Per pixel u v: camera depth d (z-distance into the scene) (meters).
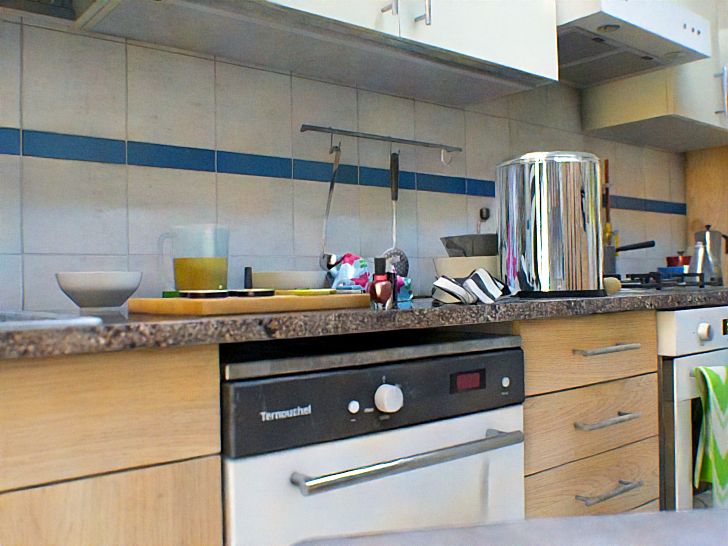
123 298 1.224
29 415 0.762
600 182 1.499
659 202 2.783
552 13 1.803
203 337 0.853
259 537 0.925
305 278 1.431
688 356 1.612
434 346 1.140
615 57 2.063
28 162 1.314
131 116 1.443
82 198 1.377
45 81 1.336
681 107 2.227
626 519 0.649
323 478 0.925
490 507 1.213
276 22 1.332
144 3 1.253
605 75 2.249
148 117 1.466
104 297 1.193
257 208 1.626
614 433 1.484
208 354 0.900
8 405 0.749
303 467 0.972
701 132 2.486
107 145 1.410
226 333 0.872
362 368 1.042
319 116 1.744
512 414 1.256
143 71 1.461
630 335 1.533
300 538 0.966
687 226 2.903
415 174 1.946
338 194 1.775
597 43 1.936
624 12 1.781
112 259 1.411
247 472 0.917
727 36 2.463
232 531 0.903
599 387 1.452
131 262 1.436
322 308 1.091
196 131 1.534
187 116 1.521
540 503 1.320
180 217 1.506
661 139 2.607
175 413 0.869
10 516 0.746
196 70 1.537
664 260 2.797
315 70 1.683
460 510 1.166
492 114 2.156
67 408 0.788
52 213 1.340
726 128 2.432
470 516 1.181
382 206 1.866
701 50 2.048
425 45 1.521
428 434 1.124
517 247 1.480
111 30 1.382
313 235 1.723
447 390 1.148
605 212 2.535
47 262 1.332
